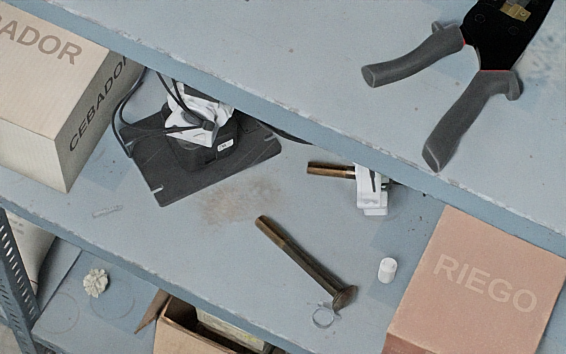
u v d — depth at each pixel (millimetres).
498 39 1158
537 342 1515
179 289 1631
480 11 1173
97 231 1656
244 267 1638
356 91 1145
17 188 1683
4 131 1600
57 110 1575
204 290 1622
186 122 1605
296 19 1180
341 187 1696
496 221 1118
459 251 1569
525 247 1574
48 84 1592
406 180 1137
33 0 1196
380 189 1590
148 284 2195
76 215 1666
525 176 1108
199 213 1673
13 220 2139
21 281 2010
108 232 1656
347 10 1186
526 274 1557
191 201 1681
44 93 1586
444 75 1155
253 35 1170
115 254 1643
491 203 1099
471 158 1115
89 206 1673
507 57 1149
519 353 1508
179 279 1628
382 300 1621
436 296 1540
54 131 1561
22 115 1570
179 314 2072
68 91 1588
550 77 1158
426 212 1682
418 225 1673
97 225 1660
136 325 2159
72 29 1206
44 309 2175
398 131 1126
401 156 1115
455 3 1194
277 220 1671
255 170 1705
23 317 2089
